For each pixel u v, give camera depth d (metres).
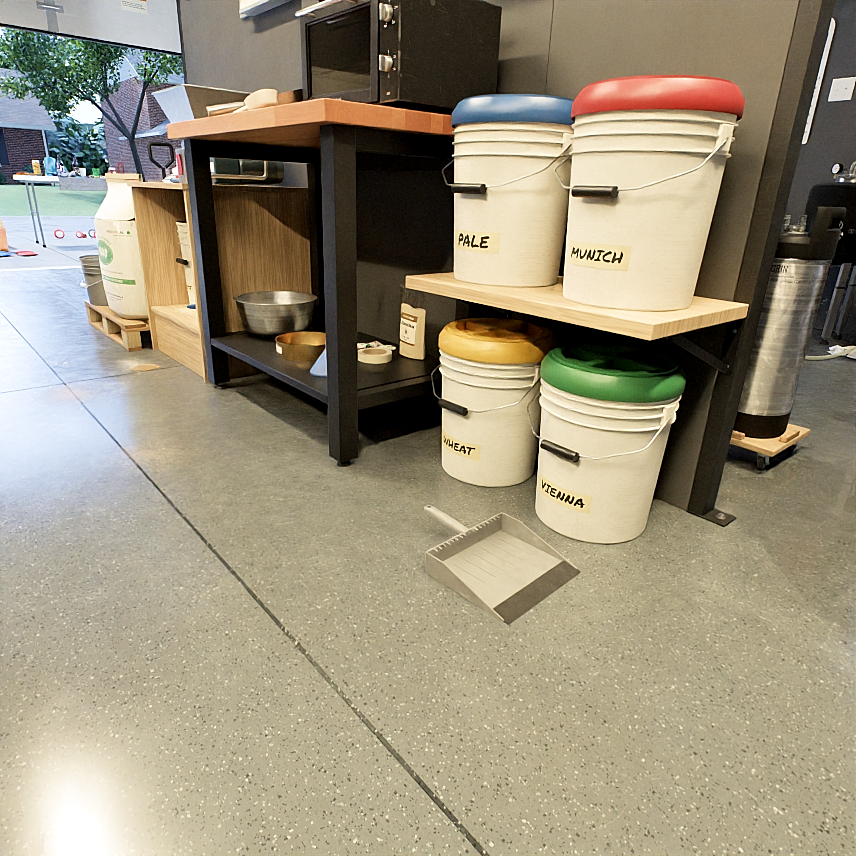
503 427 1.505
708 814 0.755
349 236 1.439
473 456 1.550
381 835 0.717
